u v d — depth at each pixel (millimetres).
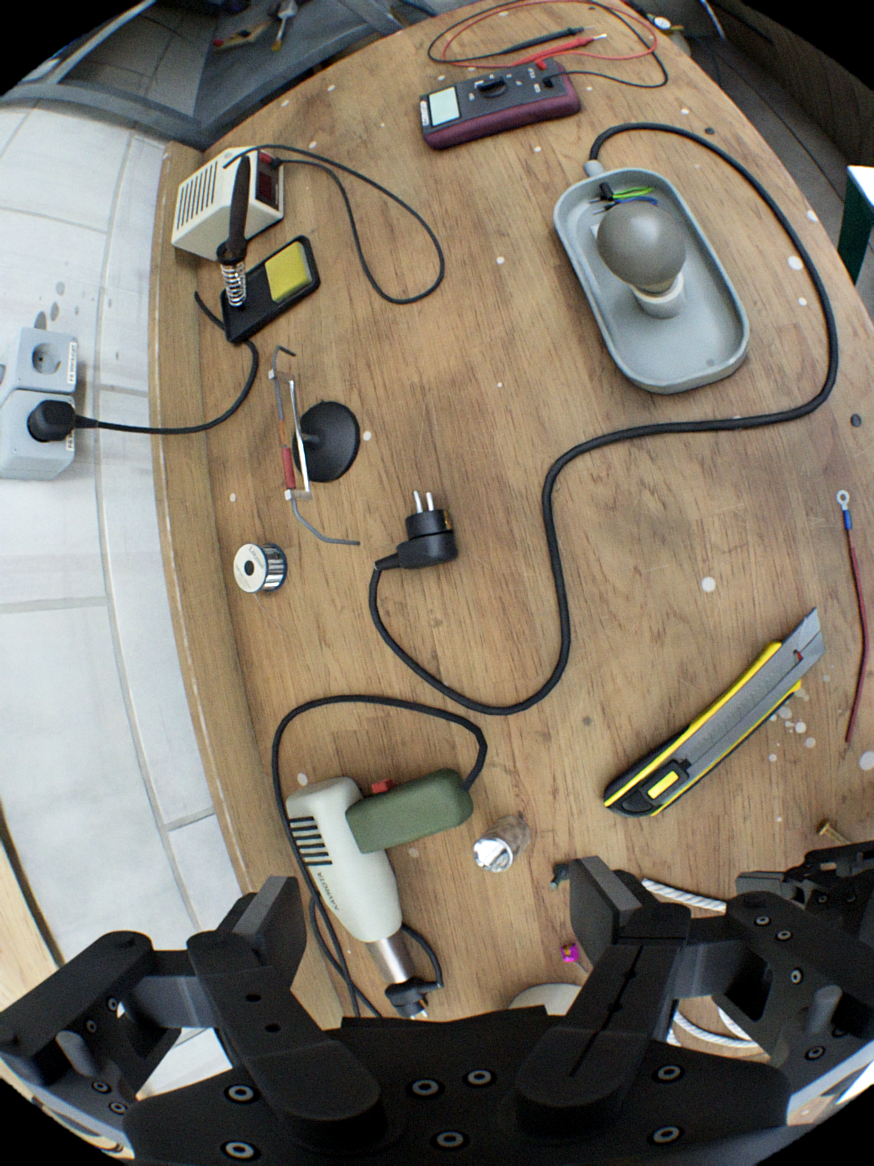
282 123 577
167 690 588
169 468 579
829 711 350
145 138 611
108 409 572
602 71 378
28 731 428
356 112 519
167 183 596
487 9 421
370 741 541
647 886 411
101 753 496
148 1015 76
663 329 390
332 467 533
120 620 552
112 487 568
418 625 509
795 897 278
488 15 419
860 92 392
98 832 465
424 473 499
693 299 376
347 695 544
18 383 413
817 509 350
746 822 381
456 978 512
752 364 364
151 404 580
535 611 459
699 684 400
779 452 361
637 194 370
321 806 489
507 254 449
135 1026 74
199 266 645
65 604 497
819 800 352
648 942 83
